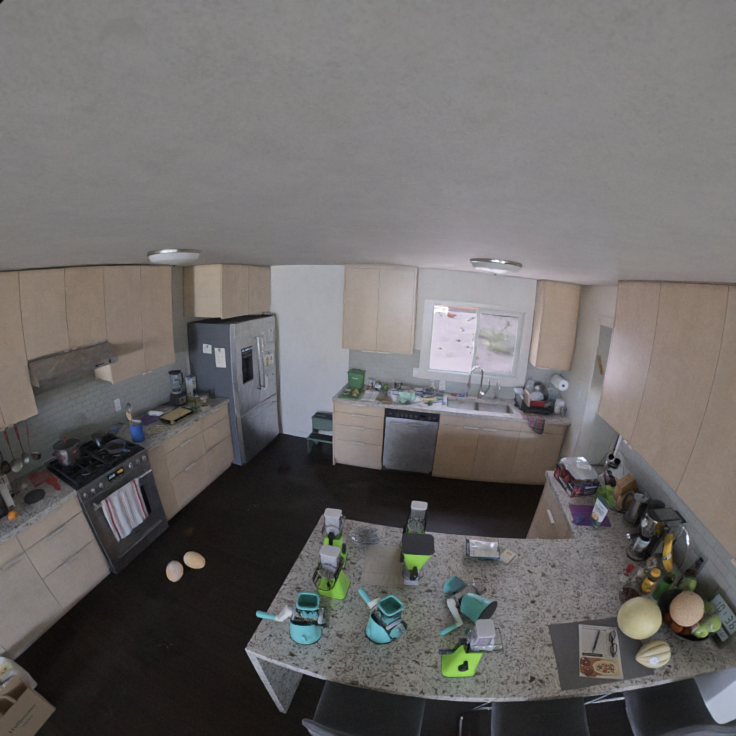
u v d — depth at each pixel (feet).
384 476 12.547
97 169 1.180
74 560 4.687
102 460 6.227
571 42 0.459
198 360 11.490
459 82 0.785
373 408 12.163
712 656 1.877
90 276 5.960
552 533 6.382
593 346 9.305
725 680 1.683
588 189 1.519
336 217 3.380
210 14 0.422
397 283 11.756
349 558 4.835
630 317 5.532
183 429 9.103
